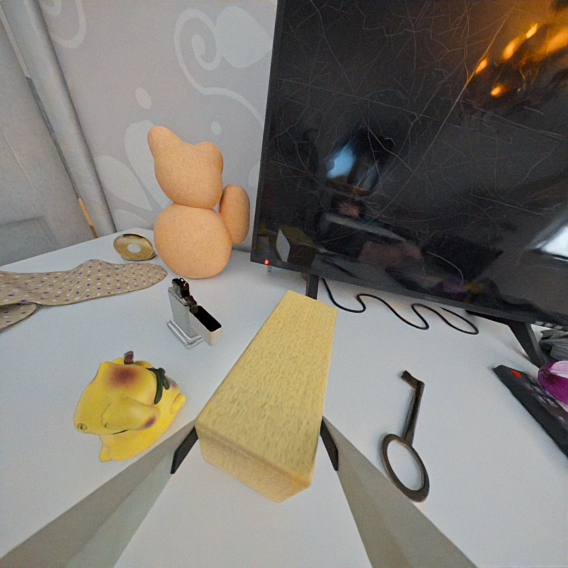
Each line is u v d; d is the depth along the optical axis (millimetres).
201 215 248
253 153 348
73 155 340
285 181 220
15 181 295
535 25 151
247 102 307
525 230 252
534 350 337
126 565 88
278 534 107
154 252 325
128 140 339
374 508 53
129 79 293
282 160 208
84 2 251
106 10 254
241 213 289
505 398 245
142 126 327
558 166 208
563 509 153
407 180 218
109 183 381
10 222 300
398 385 219
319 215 243
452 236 258
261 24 260
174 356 181
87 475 108
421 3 145
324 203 234
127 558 90
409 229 253
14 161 290
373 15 149
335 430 95
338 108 182
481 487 152
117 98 306
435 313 416
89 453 115
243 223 299
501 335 404
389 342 285
